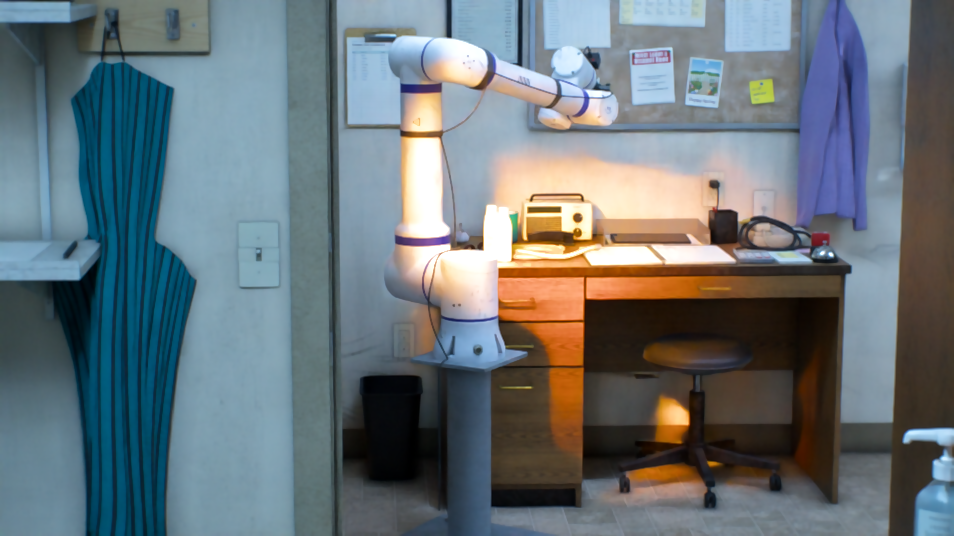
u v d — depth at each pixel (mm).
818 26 6036
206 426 3265
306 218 3199
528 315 5528
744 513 5612
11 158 3165
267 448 3278
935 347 3069
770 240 5859
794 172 6115
